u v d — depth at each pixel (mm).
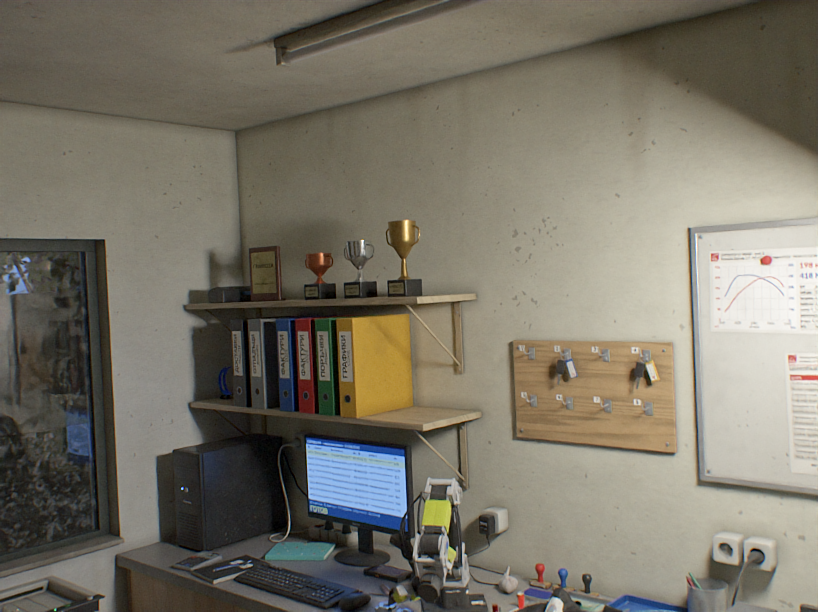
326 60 2525
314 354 2899
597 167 2478
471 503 2842
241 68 2575
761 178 2177
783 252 2136
